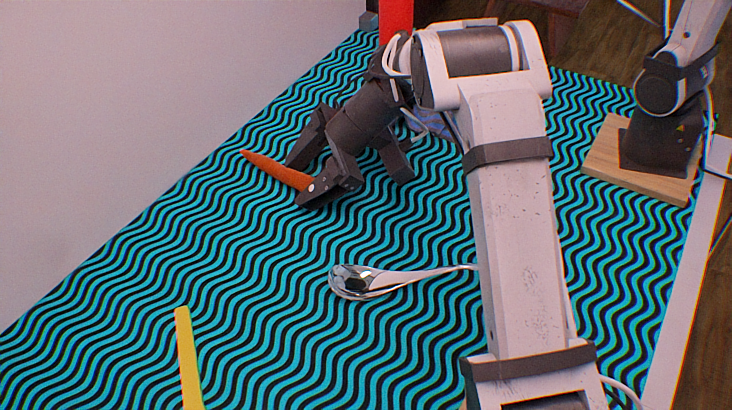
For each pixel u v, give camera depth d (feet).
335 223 2.515
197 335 2.134
